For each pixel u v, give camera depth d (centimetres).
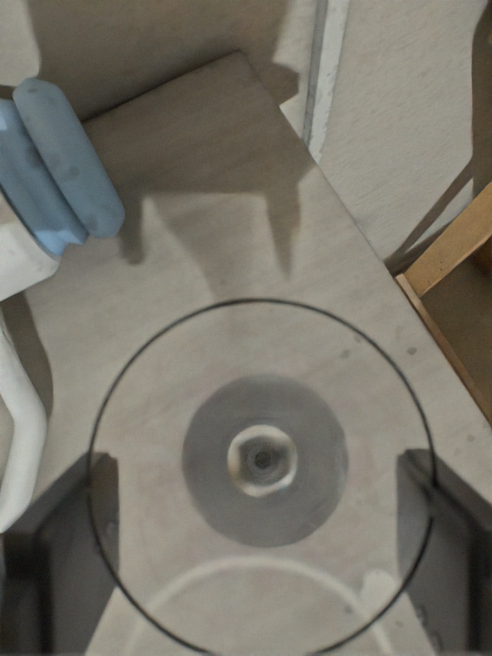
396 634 19.7
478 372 106.7
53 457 22.1
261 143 26.1
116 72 26.5
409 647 19.6
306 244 24.4
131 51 25.8
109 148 26.4
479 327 109.3
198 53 28.1
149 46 26.1
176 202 25.3
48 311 24.0
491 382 106.0
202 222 25.0
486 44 43.0
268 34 29.5
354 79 37.9
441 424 21.9
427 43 38.4
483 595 7.3
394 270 110.4
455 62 43.1
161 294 24.0
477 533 7.5
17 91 19.1
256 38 29.3
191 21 26.0
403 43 36.9
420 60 40.1
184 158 26.0
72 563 8.3
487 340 108.5
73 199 19.2
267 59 31.3
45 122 18.1
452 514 8.0
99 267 24.5
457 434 21.7
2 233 18.4
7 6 20.8
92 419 22.5
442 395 22.2
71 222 20.1
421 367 22.6
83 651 8.8
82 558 8.8
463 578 7.6
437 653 8.6
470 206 67.3
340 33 30.7
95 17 23.2
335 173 51.1
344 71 36.4
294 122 39.1
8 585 7.3
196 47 27.7
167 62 27.6
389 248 90.3
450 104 50.0
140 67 27.0
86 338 23.5
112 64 26.0
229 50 29.1
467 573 7.4
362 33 33.6
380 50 36.3
